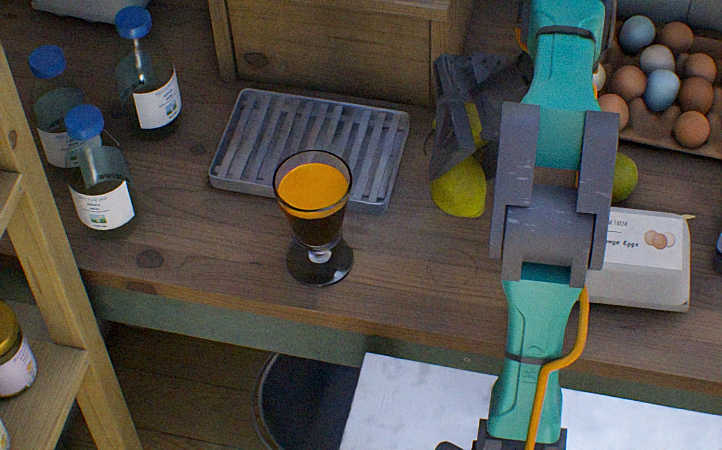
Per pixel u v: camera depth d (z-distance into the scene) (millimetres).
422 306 1449
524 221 986
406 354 1483
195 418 2386
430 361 1484
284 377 2209
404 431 1324
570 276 1005
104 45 1721
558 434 1137
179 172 1580
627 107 1572
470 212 1332
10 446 1418
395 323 1436
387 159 1557
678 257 1389
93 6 1701
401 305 1451
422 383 1359
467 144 1259
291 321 1485
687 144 1549
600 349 1408
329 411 2351
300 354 1538
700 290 1452
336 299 1458
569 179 1557
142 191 1563
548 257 997
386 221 1525
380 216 1530
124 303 1541
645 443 1308
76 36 1734
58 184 1573
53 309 1441
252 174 1548
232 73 1657
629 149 1585
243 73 1661
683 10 1700
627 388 1435
